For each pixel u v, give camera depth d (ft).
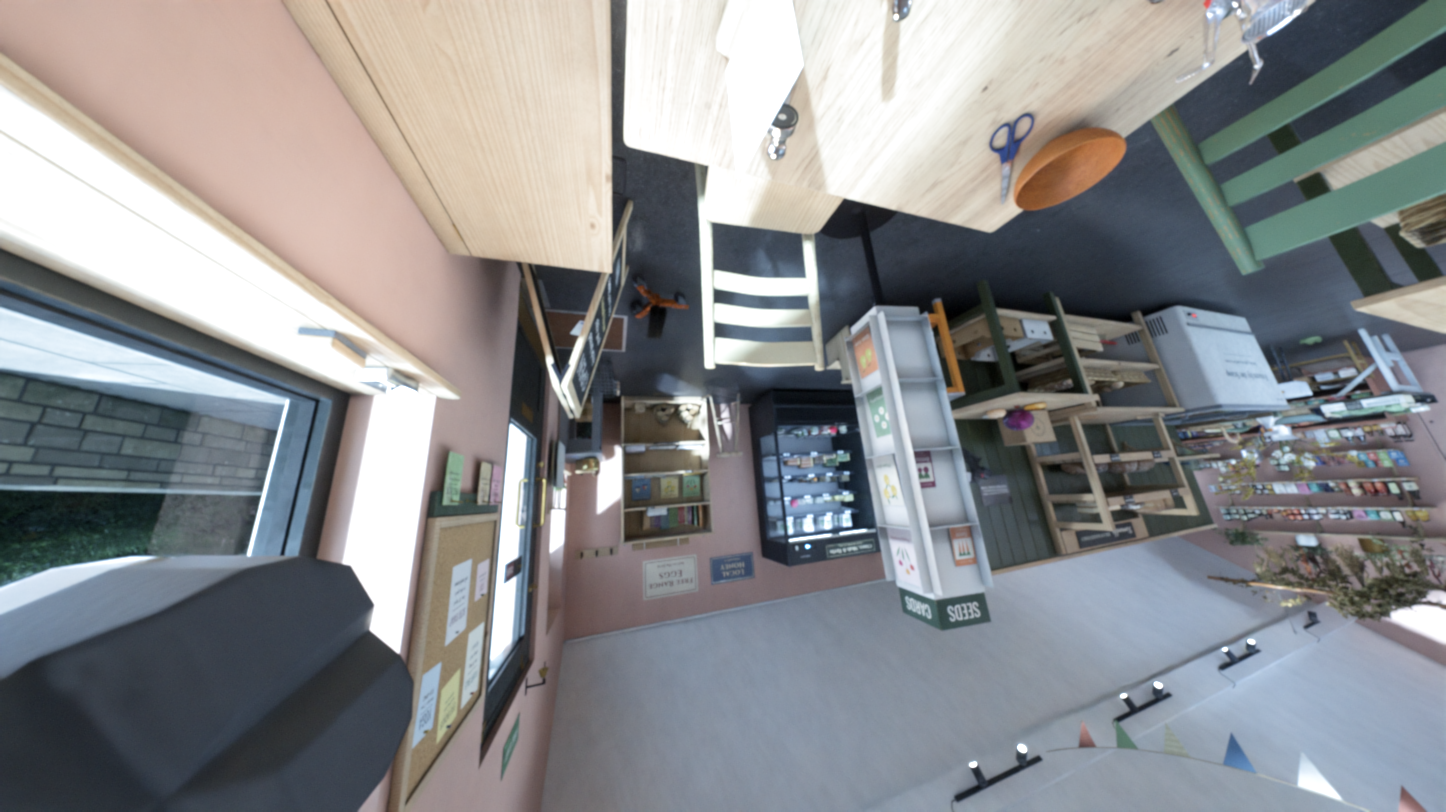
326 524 2.696
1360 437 16.465
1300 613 16.662
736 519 14.388
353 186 2.144
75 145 0.956
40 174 1.023
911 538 3.626
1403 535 15.951
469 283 3.861
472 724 4.035
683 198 4.711
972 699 11.415
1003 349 6.870
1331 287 8.932
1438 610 15.264
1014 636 13.862
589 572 12.252
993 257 6.552
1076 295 8.269
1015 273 7.141
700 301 7.232
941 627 3.388
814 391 14.716
